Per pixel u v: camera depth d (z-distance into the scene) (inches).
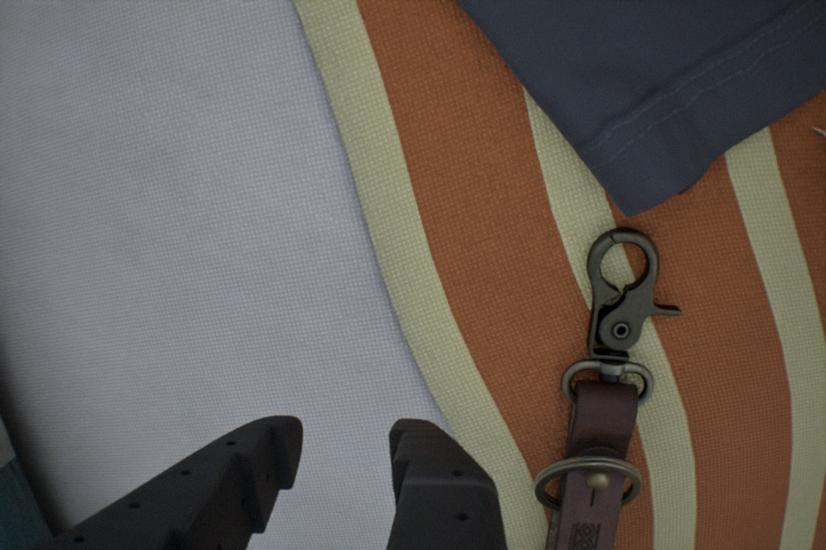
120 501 3.34
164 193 8.05
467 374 8.20
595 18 6.52
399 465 3.76
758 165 7.09
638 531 8.67
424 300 7.98
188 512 3.26
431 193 7.59
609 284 7.50
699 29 6.48
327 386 8.59
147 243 8.27
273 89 7.53
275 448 4.29
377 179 7.61
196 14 7.35
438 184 7.55
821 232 7.21
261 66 7.46
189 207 8.07
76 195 8.19
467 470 3.61
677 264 7.54
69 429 9.35
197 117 7.72
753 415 8.00
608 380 7.71
